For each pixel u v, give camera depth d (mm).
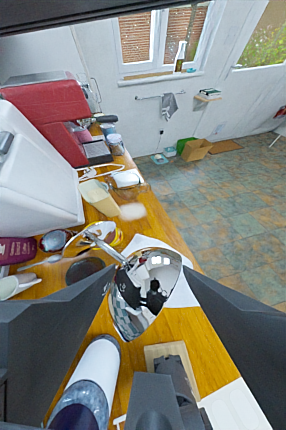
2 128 190
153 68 1040
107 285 83
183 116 1483
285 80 1374
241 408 176
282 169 1619
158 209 380
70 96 282
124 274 91
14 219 208
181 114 1451
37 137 285
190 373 191
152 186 1567
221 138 2128
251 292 904
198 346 213
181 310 242
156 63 1015
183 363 197
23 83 250
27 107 279
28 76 294
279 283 926
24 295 270
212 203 1371
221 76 1168
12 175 170
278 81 1417
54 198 249
